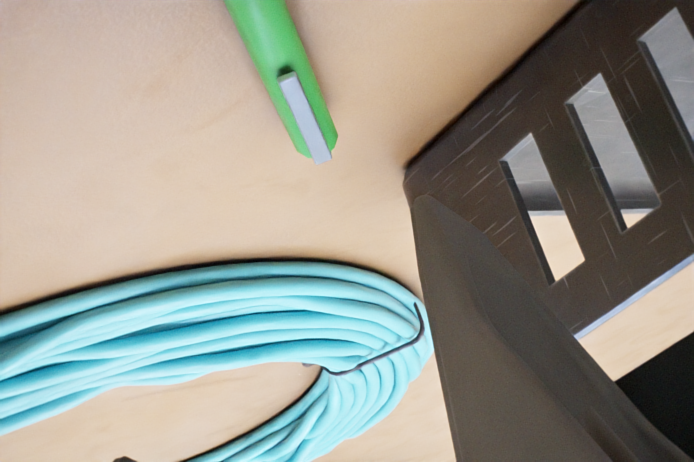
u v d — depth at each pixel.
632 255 0.258
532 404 0.130
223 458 0.501
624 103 0.259
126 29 0.222
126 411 0.421
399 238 0.363
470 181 0.297
